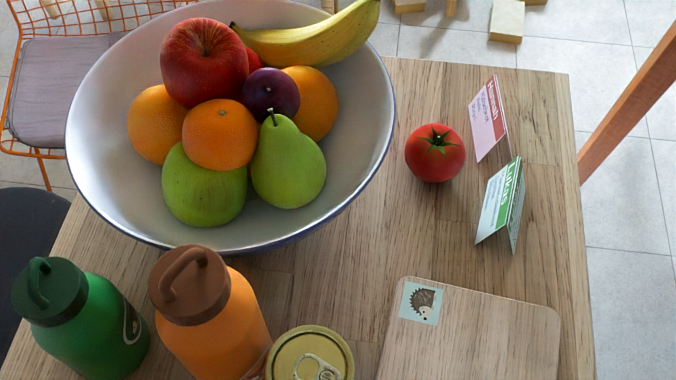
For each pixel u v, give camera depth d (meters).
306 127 0.522
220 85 0.468
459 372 0.467
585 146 1.212
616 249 1.548
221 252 0.429
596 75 1.879
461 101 0.628
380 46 1.956
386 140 0.483
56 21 2.041
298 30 0.555
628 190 1.646
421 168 0.542
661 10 2.043
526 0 2.034
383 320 0.499
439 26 2.005
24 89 1.220
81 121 0.511
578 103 1.817
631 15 2.029
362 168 0.514
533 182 0.572
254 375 0.425
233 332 0.356
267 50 0.559
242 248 0.430
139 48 0.564
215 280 0.331
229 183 0.481
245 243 0.487
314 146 0.490
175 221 0.509
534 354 0.474
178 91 0.475
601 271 1.514
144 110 0.502
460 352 0.476
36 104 1.205
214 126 0.445
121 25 2.025
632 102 1.057
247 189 0.562
